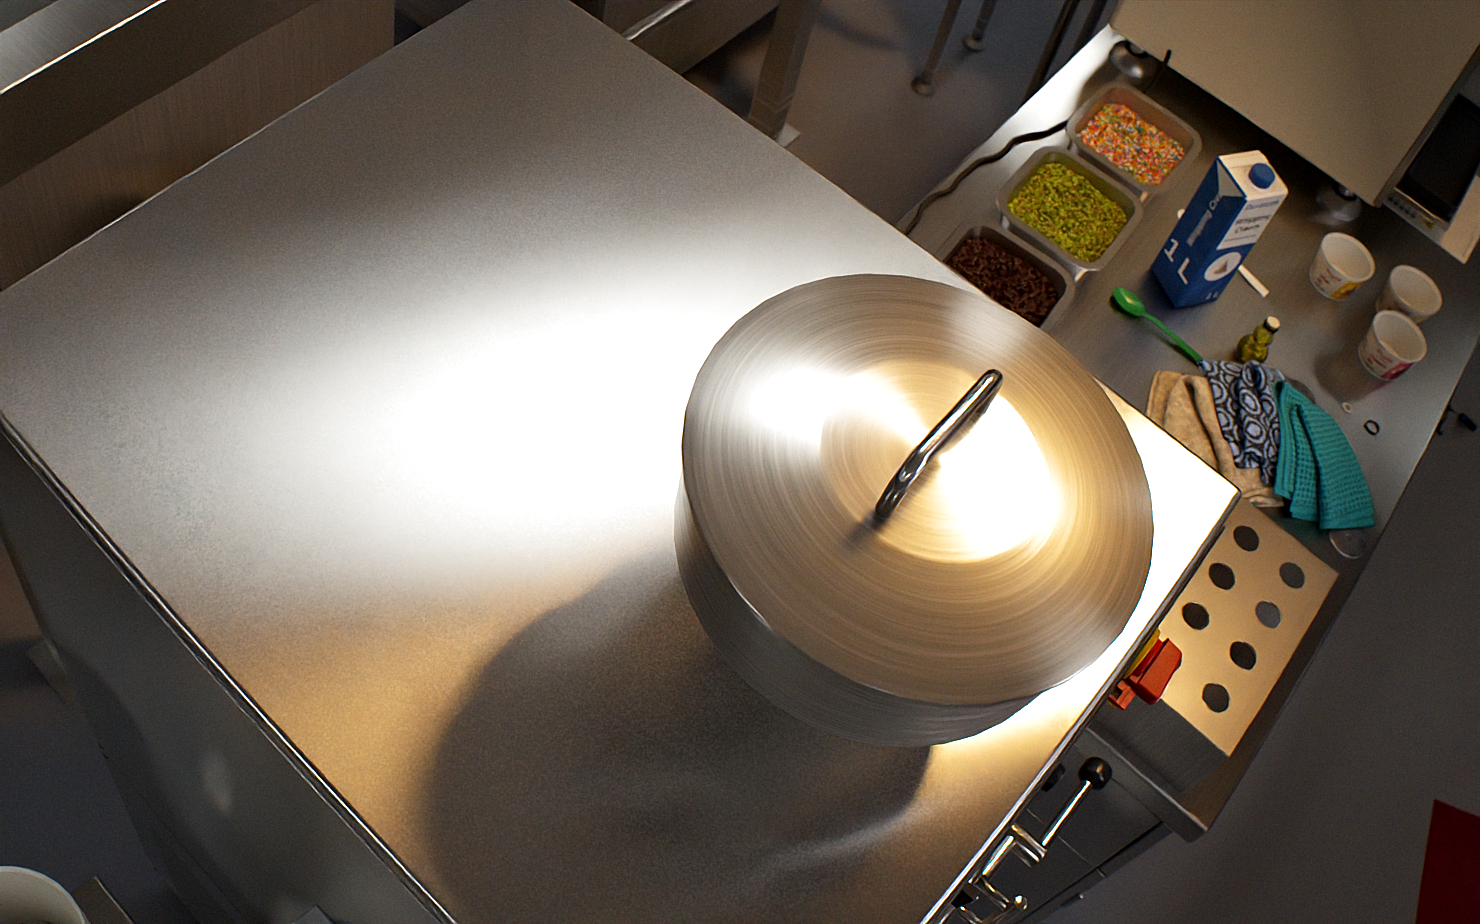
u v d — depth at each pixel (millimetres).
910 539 659
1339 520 1404
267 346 967
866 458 688
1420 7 1460
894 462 685
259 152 1080
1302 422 1430
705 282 999
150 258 1016
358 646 830
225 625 839
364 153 1079
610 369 953
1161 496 881
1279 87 1680
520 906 732
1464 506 2378
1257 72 1697
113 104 1483
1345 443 1450
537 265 1010
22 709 2213
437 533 877
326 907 987
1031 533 660
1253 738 1266
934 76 3123
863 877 734
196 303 990
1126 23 1829
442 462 909
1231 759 1254
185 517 885
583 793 771
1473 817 1988
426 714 803
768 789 769
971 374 720
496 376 950
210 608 846
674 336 970
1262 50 1675
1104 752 1279
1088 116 1747
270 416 932
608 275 1003
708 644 827
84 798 2122
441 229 1031
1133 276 1644
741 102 3063
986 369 724
